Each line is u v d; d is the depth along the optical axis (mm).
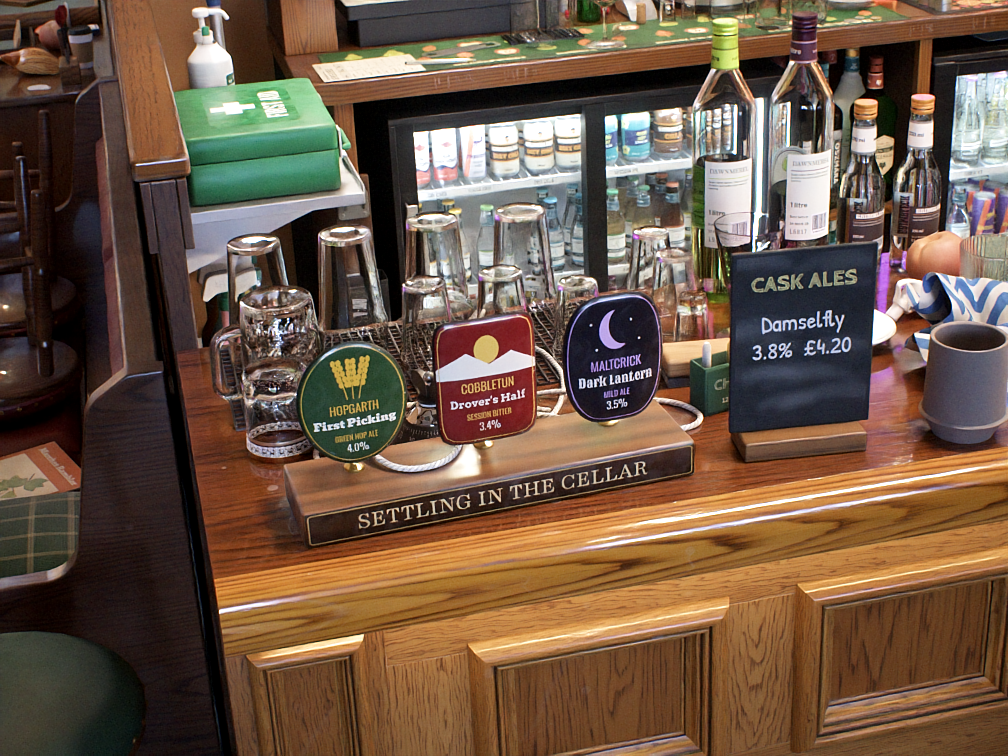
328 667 1623
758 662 1783
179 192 1919
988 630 1852
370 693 1640
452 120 3381
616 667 1753
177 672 2333
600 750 1789
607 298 1582
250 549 1550
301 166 2293
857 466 1641
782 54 3432
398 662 1669
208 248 2338
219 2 2943
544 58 3322
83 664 1861
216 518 1608
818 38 3437
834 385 1664
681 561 1576
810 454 1664
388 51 3438
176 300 1972
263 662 1581
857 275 1615
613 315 1591
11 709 1787
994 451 1656
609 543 1550
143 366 2155
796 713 1816
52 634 1925
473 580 1526
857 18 3498
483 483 1572
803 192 2004
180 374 1931
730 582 1730
